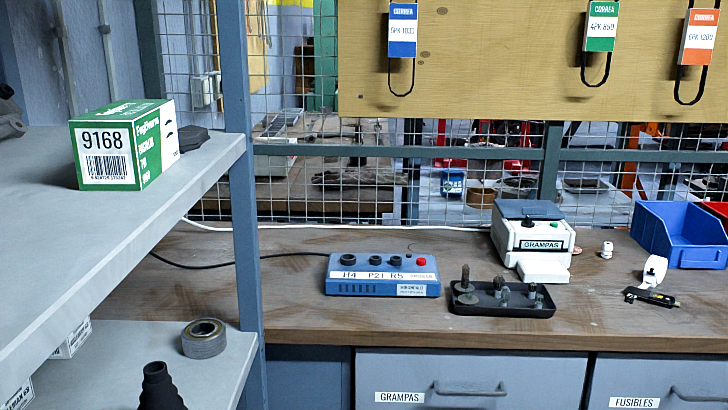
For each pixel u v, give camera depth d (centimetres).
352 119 293.5
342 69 137.6
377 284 111.2
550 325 103.4
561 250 123.2
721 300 113.2
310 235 143.5
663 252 128.5
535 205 134.6
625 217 164.8
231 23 79.0
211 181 67.4
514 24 133.2
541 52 135.2
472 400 108.2
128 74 135.0
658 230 131.0
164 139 63.9
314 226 148.4
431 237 143.2
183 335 88.6
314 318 104.7
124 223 48.3
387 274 113.8
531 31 133.6
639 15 131.8
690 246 125.0
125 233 46.1
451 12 132.5
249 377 99.6
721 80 136.5
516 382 106.5
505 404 108.3
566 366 105.0
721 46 133.8
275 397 111.4
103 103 122.9
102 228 47.1
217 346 89.2
